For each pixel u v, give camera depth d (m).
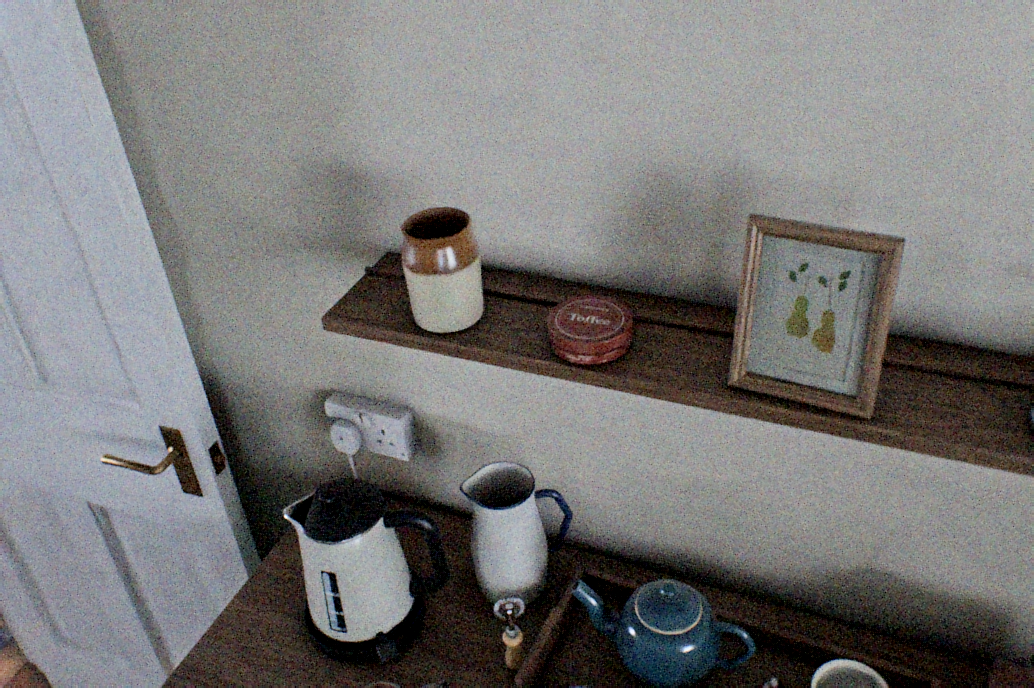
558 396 1.389
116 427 1.648
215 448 1.610
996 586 1.251
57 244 1.444
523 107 1.151
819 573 1.367
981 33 0.904
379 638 1.364
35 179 1.383
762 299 1.010
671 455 1.361
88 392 1.640
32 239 1.459
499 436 1.488
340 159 1.314
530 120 1.157
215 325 1.630
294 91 1.282
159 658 2.102
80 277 1.474
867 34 0.946
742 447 1.299
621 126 1.111
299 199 1.387
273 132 1.338
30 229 1.447
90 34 1.379
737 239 1.129
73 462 1.770
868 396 0.982
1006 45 0.900
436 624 1.425
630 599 1.288
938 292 1.062
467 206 1.268
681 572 1.486
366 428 1.558
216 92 1.341
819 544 1.337
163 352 1.479
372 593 1.340
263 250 1.478
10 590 2.198
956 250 1.028
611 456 1.411
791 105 1.016
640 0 1.021
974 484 1.179
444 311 1.165
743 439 1.291
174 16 1.297
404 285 1.288
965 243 1.020
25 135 1.343
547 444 1.453
